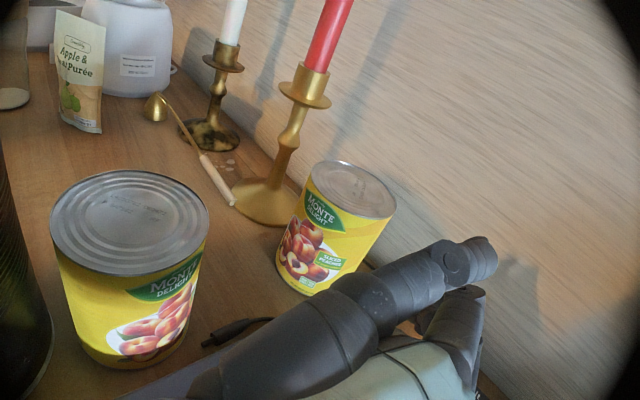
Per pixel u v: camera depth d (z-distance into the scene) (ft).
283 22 1.270
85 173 0.969
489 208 0.847
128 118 1.304
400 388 0.214
